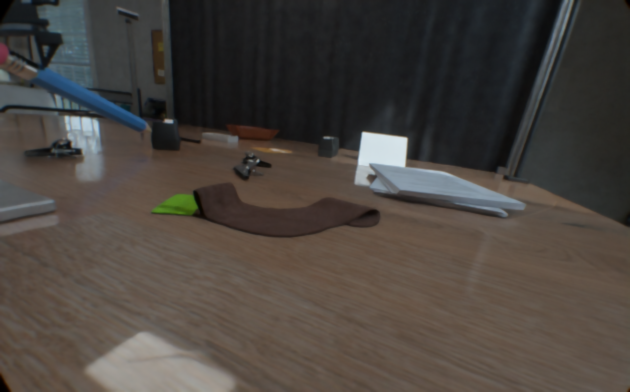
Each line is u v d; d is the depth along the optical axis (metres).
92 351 0.112
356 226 0.292
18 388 0.093
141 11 2.526
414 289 0.188
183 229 0.235
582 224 0.423
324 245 0.239
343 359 0.124
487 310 0.174
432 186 0.473
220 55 1.432
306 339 0.133
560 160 1.581
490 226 0.355
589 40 1.418
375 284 0.188
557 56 0.768
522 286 0.210
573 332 0.163
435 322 0.156
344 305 0.162
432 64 1.070
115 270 0.167
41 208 0.228
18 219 0.215
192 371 0.109
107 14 2.702
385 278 0.197
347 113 1.241
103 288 0.150
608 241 0.352
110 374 0.104
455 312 0.168
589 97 1.471
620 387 0.124
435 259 0.238
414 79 1.101
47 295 0.140
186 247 0.205
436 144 1.130
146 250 0.194
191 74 1.545
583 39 1.427
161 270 0.173
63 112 2.435
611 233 0.392
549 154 1.594
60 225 0.215
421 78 1.099
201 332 0.129
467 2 0.981
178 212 0.266
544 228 0.376
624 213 1.524
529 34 0.938
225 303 0.151
